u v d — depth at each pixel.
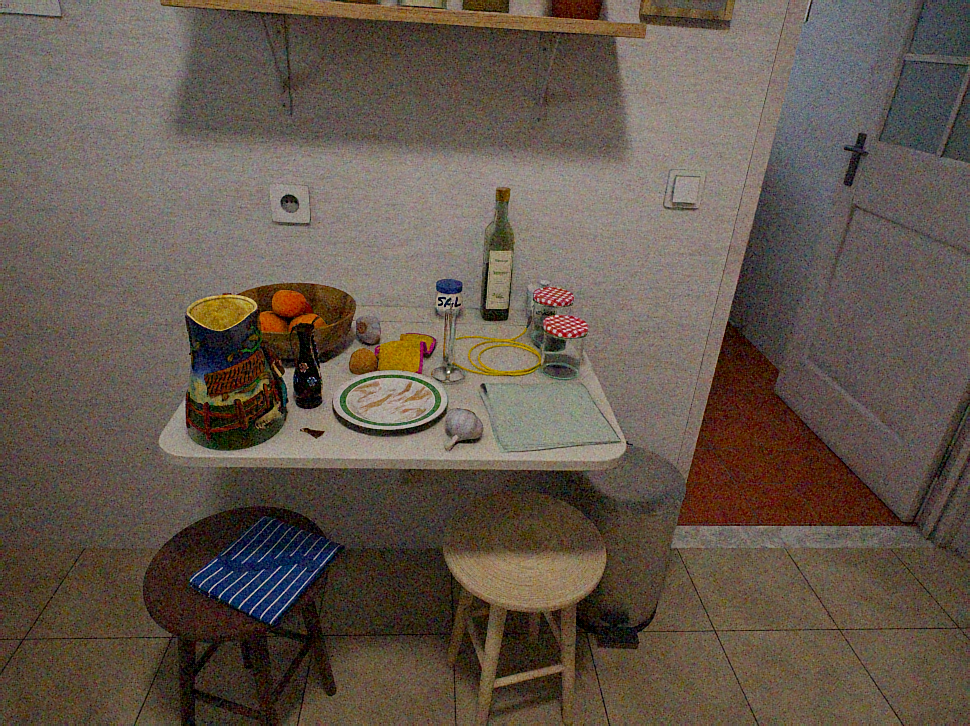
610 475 1.533
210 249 1.423
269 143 1.330
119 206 1.368
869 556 1.942
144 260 1.425
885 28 2.176
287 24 1.234
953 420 1.906
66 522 1.737
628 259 1.496
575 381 1.234
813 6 2.822
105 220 1.380
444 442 1.028
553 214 1.436
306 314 1.236
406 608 1.665
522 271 1.493
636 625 1.627
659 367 1.634
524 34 1.268
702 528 2.009
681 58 1.306
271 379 0.998
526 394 1.155
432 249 1.455
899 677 1.570
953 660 1.624
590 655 1.572
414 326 1.414
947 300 1.922
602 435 1.064
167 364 1.543
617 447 1.045
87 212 1.370
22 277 1.425
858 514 2.116
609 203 1.433
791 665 1.582
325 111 1.309
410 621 1.630
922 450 2.006
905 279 2.085
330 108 1.307
